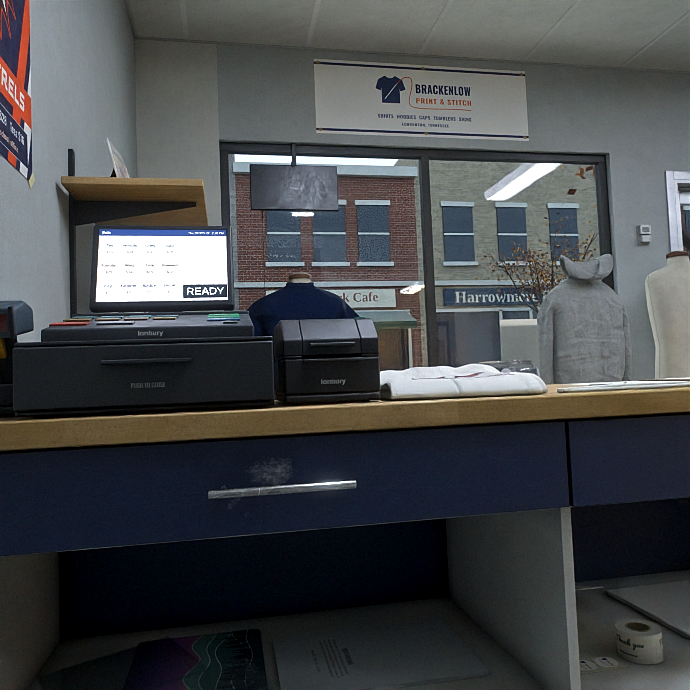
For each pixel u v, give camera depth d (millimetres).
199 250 1140
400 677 1081
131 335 893
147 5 2804
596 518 1568
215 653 1218
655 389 1011
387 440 905
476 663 1123
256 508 863
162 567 1363
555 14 3002
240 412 857
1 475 804
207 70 3126
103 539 823
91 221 1679
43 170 1436
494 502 930
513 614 1144
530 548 1071
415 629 1281
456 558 1427
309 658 1168
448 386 972
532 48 3312
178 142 3077
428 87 3346
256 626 1348
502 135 3412
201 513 849
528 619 1086
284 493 832
